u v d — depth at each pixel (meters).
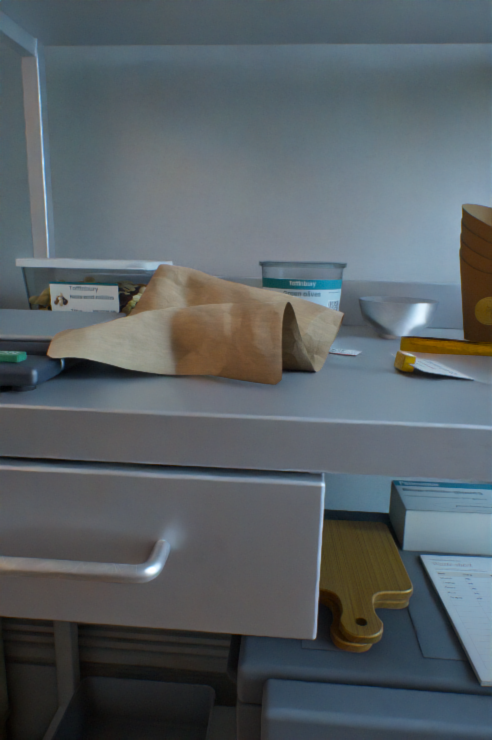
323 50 0.794
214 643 1.012
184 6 0.638
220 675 1.016
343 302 0.817
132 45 0.813
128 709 0.938
